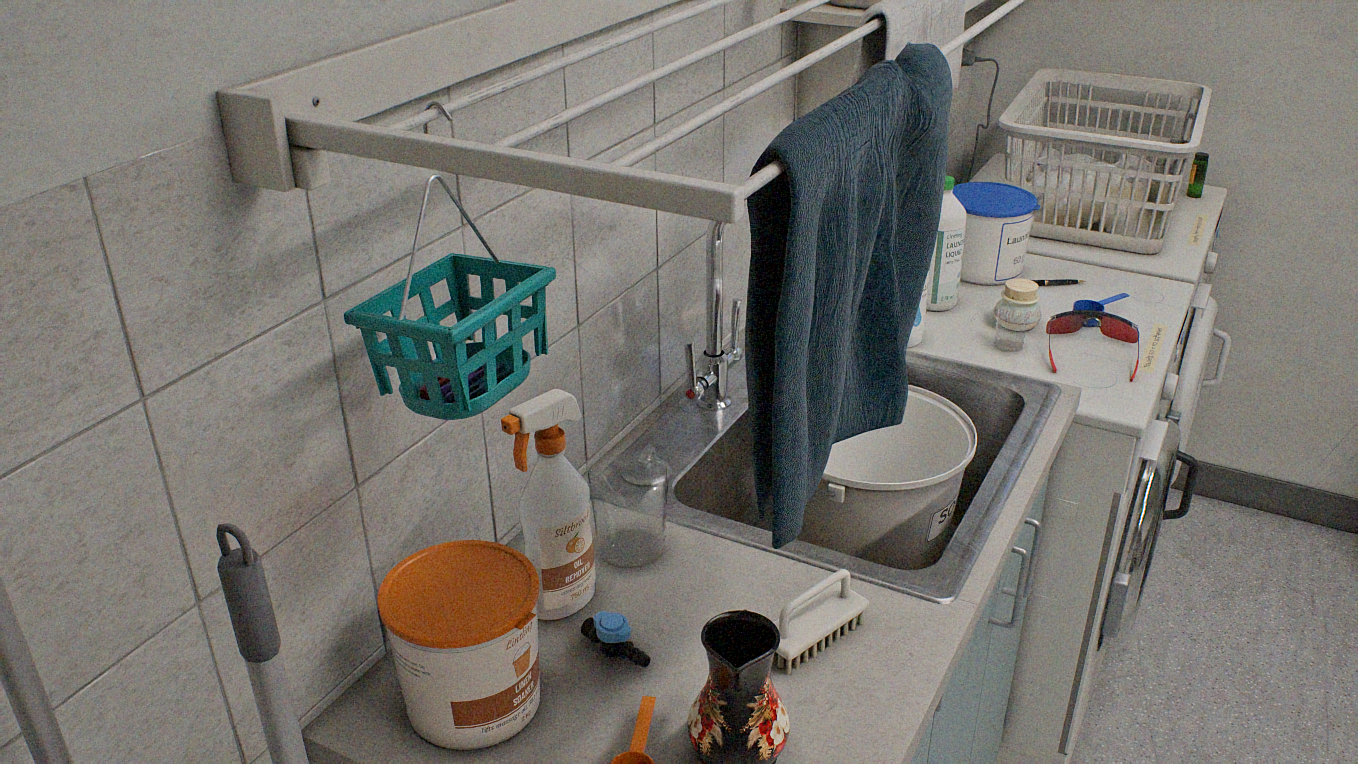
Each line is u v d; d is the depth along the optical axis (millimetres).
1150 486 1983
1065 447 1833
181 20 847
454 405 991
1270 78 2568
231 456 992
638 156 825
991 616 1629
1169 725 2358
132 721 956
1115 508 1837
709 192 738
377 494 1182
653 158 1537
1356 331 2716
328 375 1078
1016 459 1578
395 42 1035
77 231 811
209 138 895
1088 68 2748
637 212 1532
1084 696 2108
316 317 1047
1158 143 2200
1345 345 2742
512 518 1426
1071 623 1972
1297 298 2749
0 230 759
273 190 966
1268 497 2989
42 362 809
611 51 1385
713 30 1605
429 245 1170
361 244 1078
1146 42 2661
